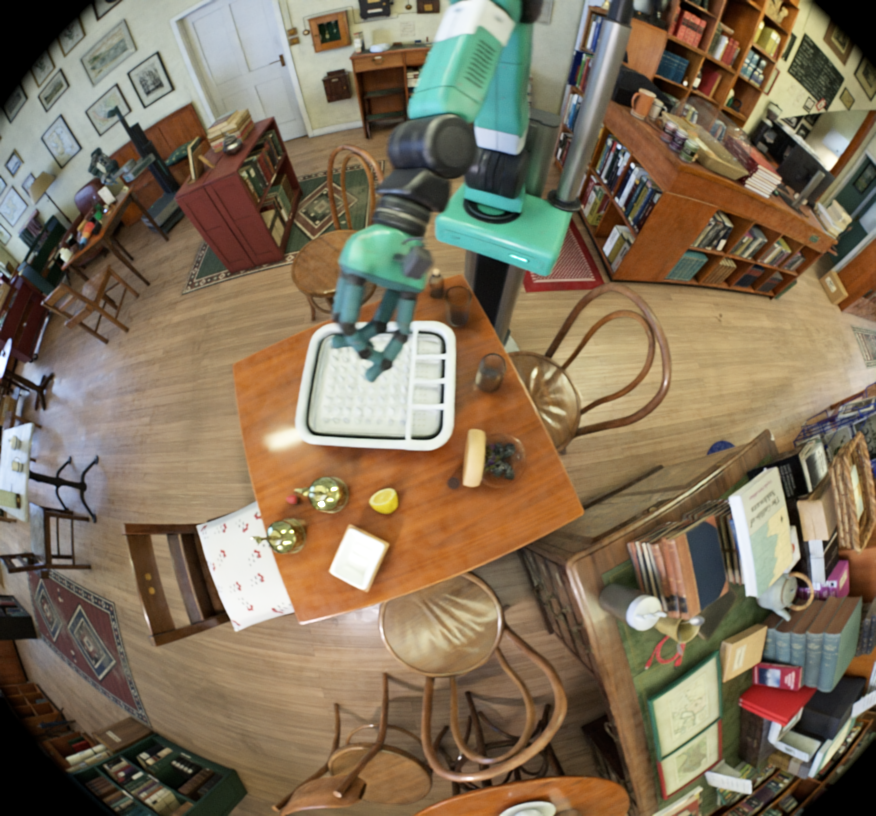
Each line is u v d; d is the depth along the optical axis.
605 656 0.552
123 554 1.198
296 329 1.688
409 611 0.861
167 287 1.844
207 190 1.174
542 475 0.726
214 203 1.278
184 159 1.887
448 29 0.184
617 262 1.699
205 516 1.337
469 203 0.661
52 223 1.486
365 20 1.365
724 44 0.615
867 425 0.483
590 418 1.541
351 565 0.631
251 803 0.619
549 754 0.713
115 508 1.290
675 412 1.557
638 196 1.318
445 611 0.864
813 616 0.365
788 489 0.549
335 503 0.648
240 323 1.708
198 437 1.474
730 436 1.511
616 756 0.695
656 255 1.531
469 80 0.214
